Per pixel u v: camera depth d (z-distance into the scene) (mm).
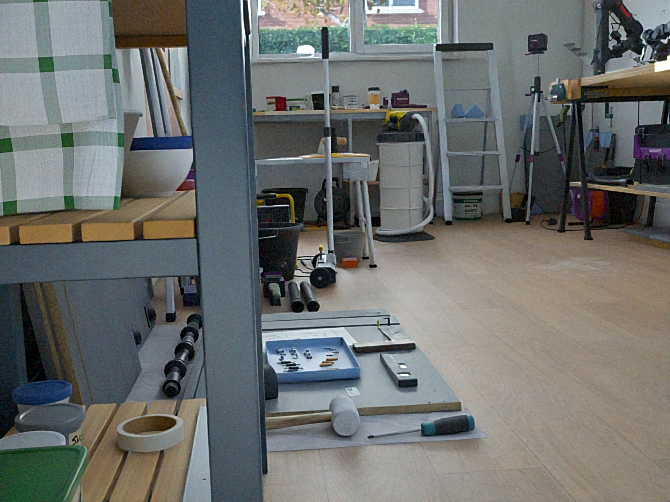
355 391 1725
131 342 1941
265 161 3450
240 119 657
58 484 818
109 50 590
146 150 956
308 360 1972
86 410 1441
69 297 1481
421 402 1641
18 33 570
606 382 1806
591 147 5543
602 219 5090
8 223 683
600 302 2677
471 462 1380
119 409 1318
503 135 5882
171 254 678
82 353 1491
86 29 585
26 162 617
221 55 649
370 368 1899
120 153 619
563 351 2078
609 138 5322
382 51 5830
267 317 2497
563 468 1344
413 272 3403
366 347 2041
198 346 2234
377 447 1460
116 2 944
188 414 1283
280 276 2950
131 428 1192
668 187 3589
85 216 733
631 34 4153
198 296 2696
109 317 1765
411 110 5197
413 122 4350
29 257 667
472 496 1248
